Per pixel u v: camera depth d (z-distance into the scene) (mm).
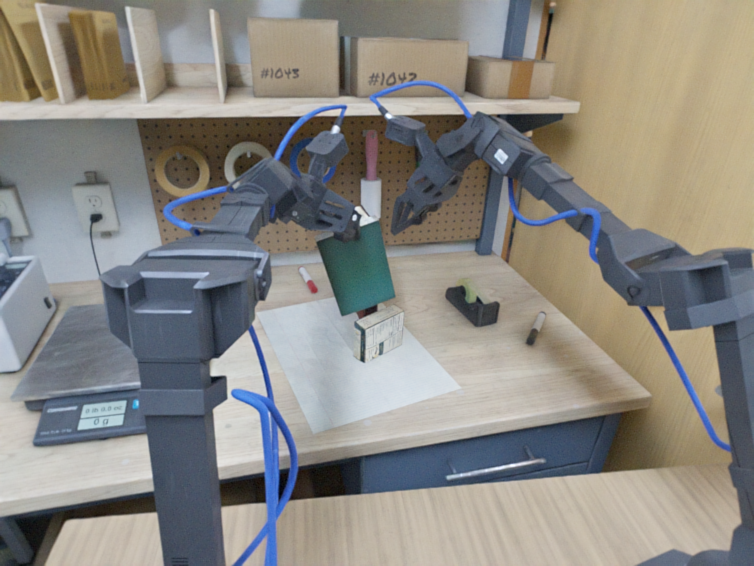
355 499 677
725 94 769
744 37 732
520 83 1025
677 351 902
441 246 1466
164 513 347
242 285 322
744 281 427
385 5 1120
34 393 800
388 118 704
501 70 1007
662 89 891
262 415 351
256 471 768
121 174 1161
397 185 1305
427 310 1168
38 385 817
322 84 960
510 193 631
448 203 1366
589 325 1156
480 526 645
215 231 442
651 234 515
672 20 858
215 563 361
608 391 922
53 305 1097
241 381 920
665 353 930
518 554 612
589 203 539
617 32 993
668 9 865
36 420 817
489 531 639
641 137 950
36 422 813
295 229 1297
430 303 1198
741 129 748
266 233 1283
